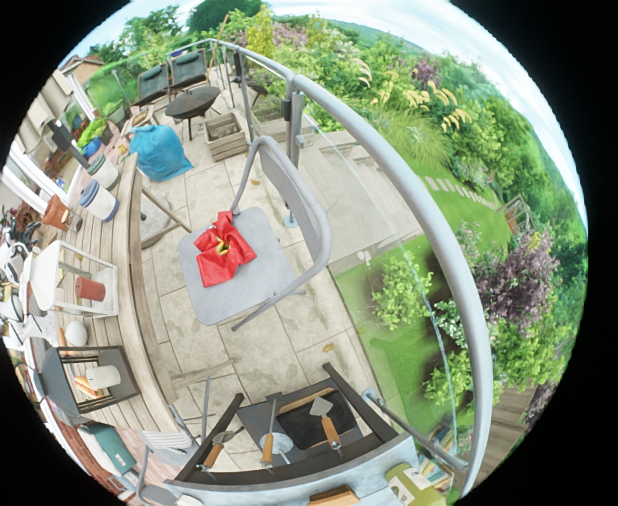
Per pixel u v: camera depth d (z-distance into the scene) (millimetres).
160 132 940
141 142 941
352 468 165
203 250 632
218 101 1780
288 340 977
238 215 700
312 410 421
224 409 820
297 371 918
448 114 3994
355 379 896
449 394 1430
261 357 941
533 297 910
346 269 2224
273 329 994
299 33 2563
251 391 871
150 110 1168
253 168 1350
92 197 300
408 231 1611
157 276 1072
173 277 1074
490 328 1543
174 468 545
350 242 1194
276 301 558
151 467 479
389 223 1248
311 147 1888
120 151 1484
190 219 1206
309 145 1872
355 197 1877
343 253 1170
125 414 226
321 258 350
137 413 236
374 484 134
